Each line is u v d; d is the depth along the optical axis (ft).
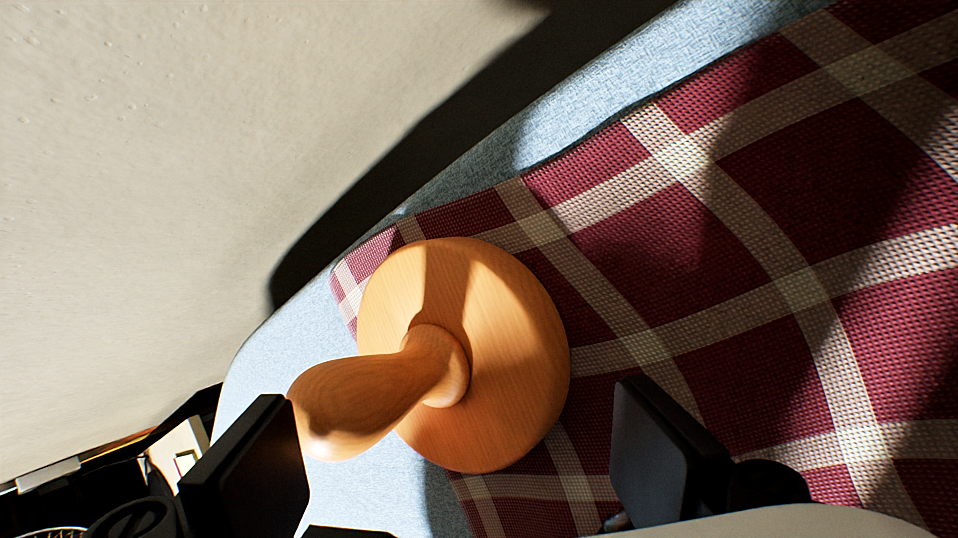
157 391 1.810
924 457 0.319
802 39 0.320
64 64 0.318
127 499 14.932
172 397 2.148
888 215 0.308
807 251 0.349
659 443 0.261
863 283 0.327
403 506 0.714
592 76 0.434
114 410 1.753
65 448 2.108
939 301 0.299
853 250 0.327
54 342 0.806
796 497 0.184
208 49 0.377
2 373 0.832
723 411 0.411
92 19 0.297
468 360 0.499
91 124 0.383
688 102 0.383
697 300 0.412
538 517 0.553
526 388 0.462
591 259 0.466
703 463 0.219
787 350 0.370
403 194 1.029
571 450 0.515
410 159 0.864
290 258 1.072
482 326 0.481
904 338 0.314
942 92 0.280
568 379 0.490
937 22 0.276
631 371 0.461
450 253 0.490
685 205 0.403
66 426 1.606
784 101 0.338
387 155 0.801
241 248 0.868
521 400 0.468
